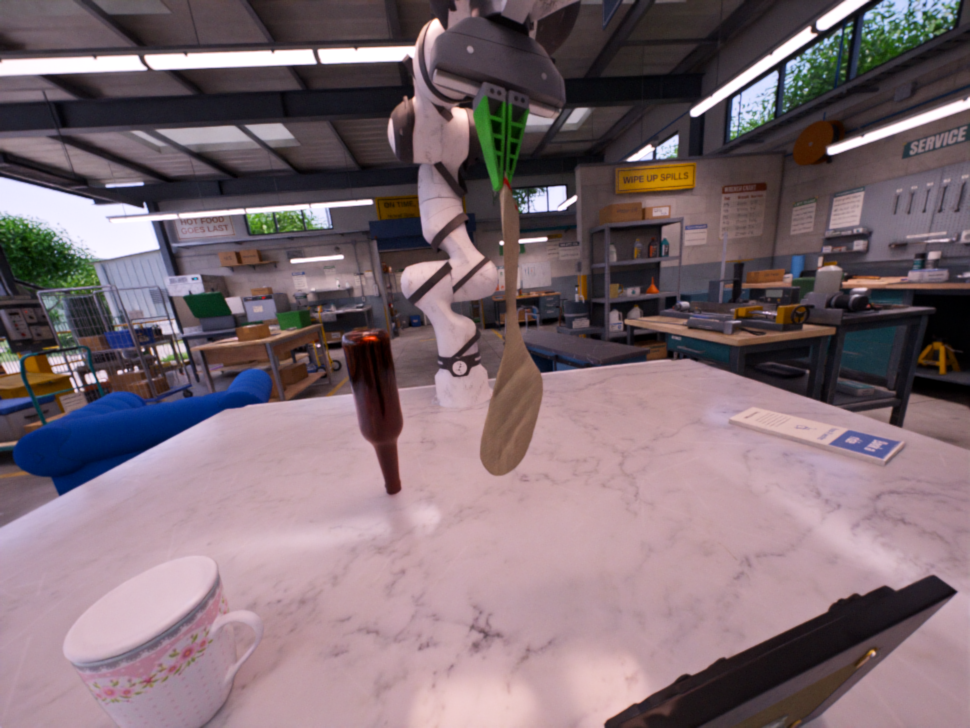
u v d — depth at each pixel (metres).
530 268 8.931
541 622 0.323
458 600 0.354
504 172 0.327
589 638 0.305
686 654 0.285
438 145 0.738
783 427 0.621
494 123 0.319
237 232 8.001
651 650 0.290
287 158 7.128
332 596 0.374
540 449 0.649
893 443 0.538
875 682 0.254
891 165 3.153
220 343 3.429
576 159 8.324
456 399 0.907
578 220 4.059
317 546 0.452
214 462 0.730
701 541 0.398
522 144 7.607
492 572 0.384
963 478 0.459
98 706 0.289
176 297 5.785
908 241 3.084
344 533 0.471
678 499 0.474
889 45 7.198
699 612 0.318
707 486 0.495
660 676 0.271
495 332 8.408
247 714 0.273
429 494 0.542
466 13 0.336
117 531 0.525
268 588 0.392
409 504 0.521
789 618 0.305
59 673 0.319
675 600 0.331
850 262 3.539
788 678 0.139
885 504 0.427
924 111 2.604
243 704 0.280
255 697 0.284
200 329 7.573
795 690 0.155
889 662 0.265
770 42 4.161
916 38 7.672
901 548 0.363
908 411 2.484
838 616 0.165
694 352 2.054
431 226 0.827
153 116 4.526
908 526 0.391
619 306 4.287
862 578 0.335
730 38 4.665
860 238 3.431
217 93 4.489
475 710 0.261
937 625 0.288
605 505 0.476
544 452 0.637
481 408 0.893
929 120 2.621
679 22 4.234
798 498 0.453
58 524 0.559
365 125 6.082
